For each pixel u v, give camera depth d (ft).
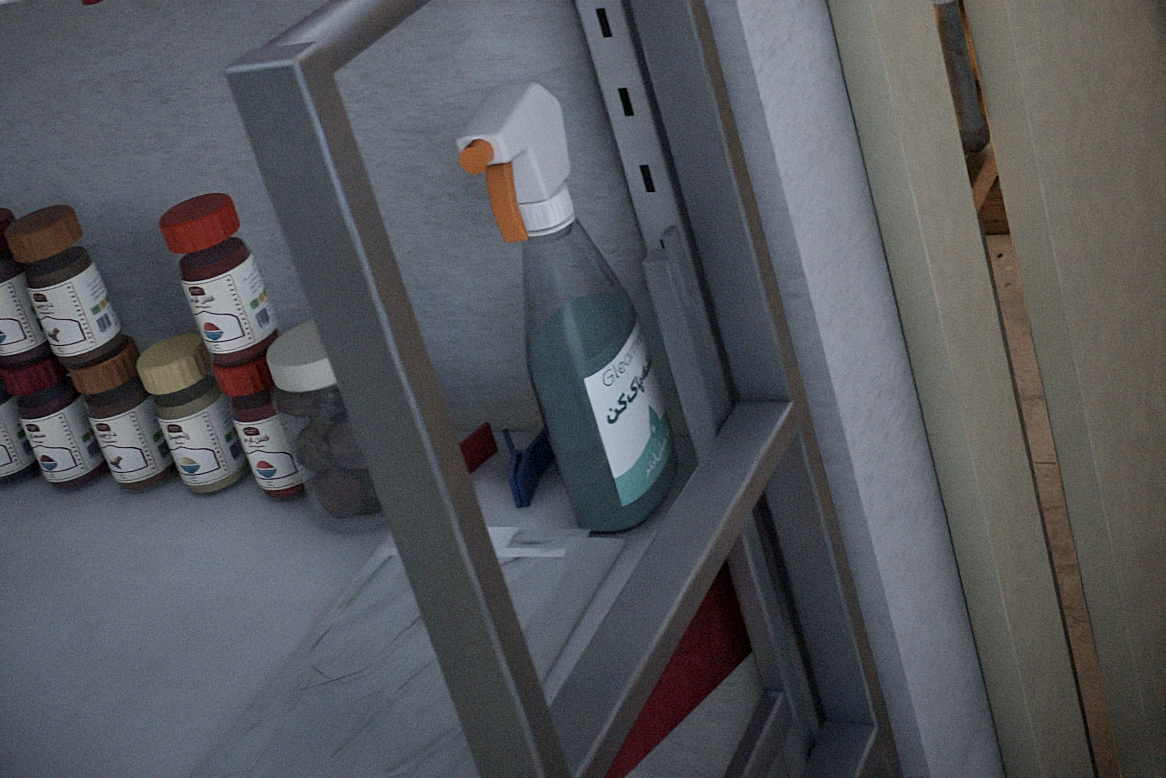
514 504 3.518
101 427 3.942
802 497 3.321
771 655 3.401
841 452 3.524
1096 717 6.790
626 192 3.477
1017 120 4.112
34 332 3.974
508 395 3.854
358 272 2.111
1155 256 4.807
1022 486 4.242
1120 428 4.561
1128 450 4.608
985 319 4.073
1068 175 4.285
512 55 3.453
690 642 3.356
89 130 4.068
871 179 3.714
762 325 3.188
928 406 3.901
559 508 3.458
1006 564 4.075
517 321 3.749
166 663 3.332
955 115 3.984
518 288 3.707
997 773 4.221
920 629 3.809
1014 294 10.034
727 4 3.195
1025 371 9.242
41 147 4.164
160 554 3.723
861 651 3.440
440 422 2.214
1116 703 4.728
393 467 2.232
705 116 3.047
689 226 3.394
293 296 4.012
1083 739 4.572
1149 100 4.784
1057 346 4.328
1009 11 4.007
